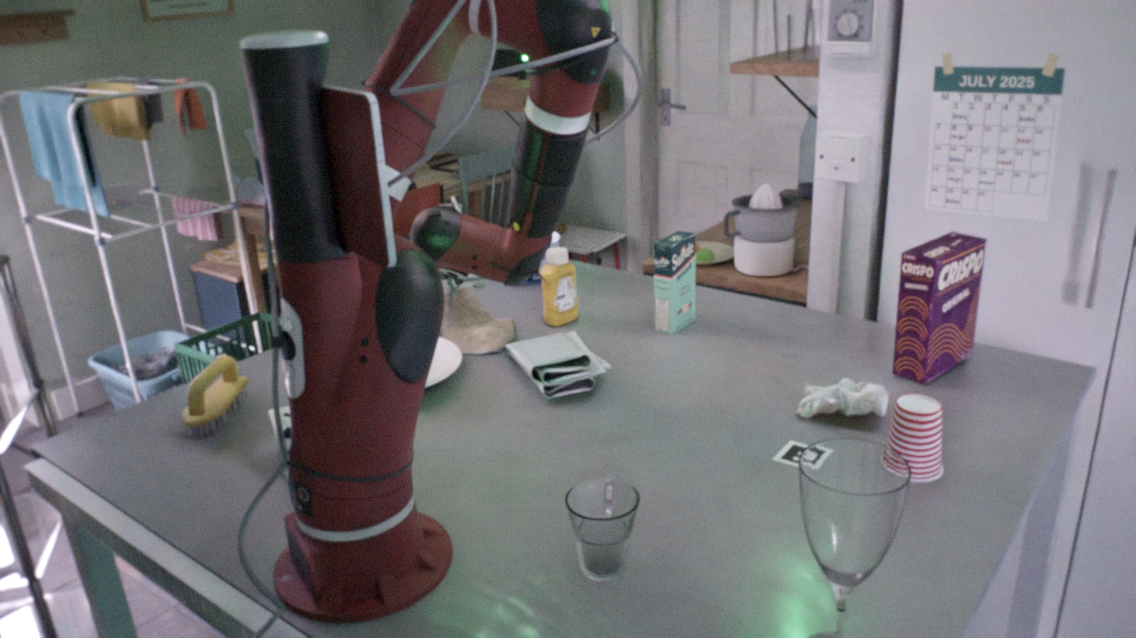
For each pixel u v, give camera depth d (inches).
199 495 48.12
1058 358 62.99
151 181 138.59
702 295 73.29
